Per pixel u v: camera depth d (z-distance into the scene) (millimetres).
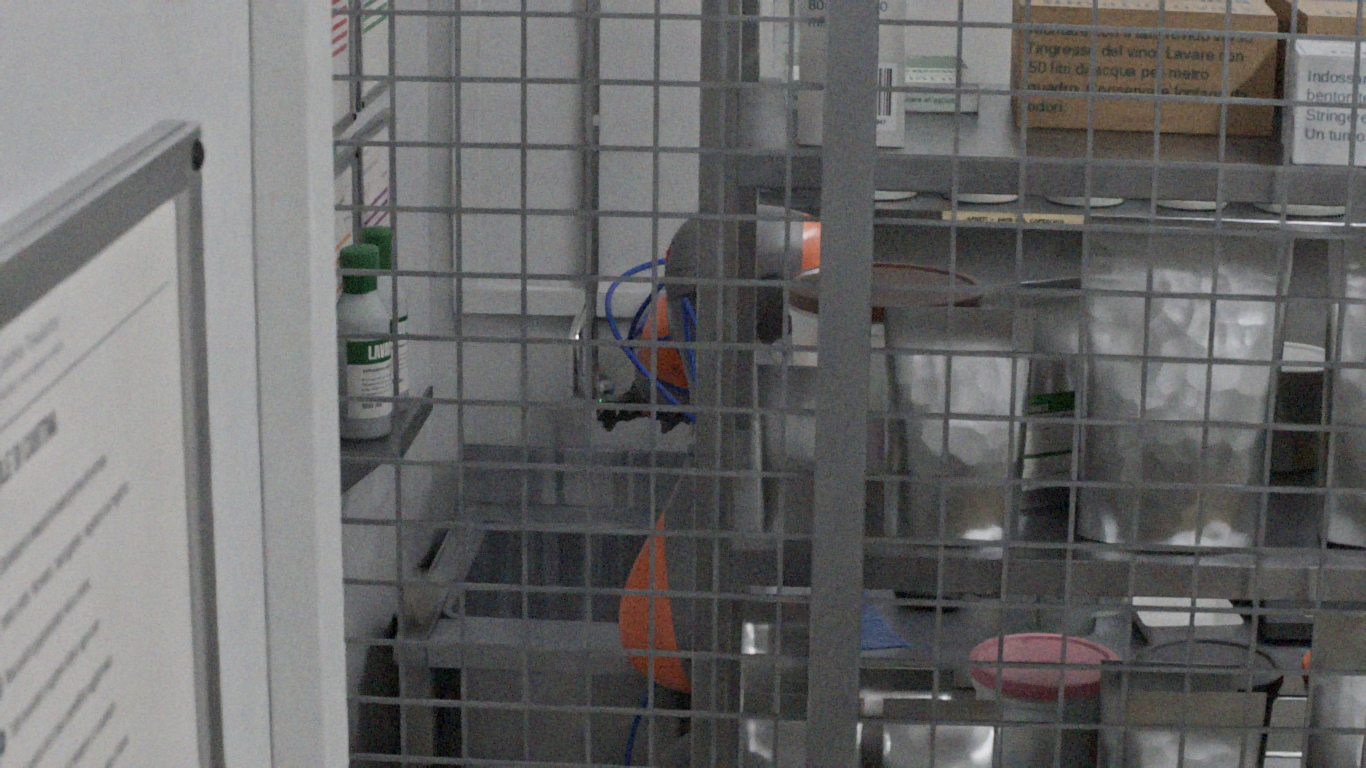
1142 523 2146
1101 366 2136
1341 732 2108
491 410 4166
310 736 1003
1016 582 2138
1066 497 2265
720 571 2152
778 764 2220
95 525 735
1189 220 3773
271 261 957
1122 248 2127
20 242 650
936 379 2141
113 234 728
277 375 968
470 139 4036
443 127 4056
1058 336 2243
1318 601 2085
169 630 819
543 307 4095
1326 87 2029
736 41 2042
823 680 2111
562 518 4117
